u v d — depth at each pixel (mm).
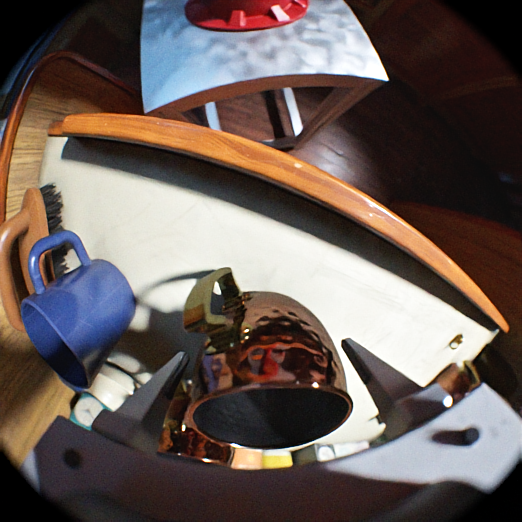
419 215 726
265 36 156
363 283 162
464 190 916
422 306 177
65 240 97
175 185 128
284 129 828
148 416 51
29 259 63
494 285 311
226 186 131
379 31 329
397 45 364
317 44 161
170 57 160
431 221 646
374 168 898
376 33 353
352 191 102
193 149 91
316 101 768
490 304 149
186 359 94
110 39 317
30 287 110
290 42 161
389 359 204
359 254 152
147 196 130
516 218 787
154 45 142
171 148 92
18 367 91
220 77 185
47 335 92
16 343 97
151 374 198
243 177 129
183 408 156
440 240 582
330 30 145
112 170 119
